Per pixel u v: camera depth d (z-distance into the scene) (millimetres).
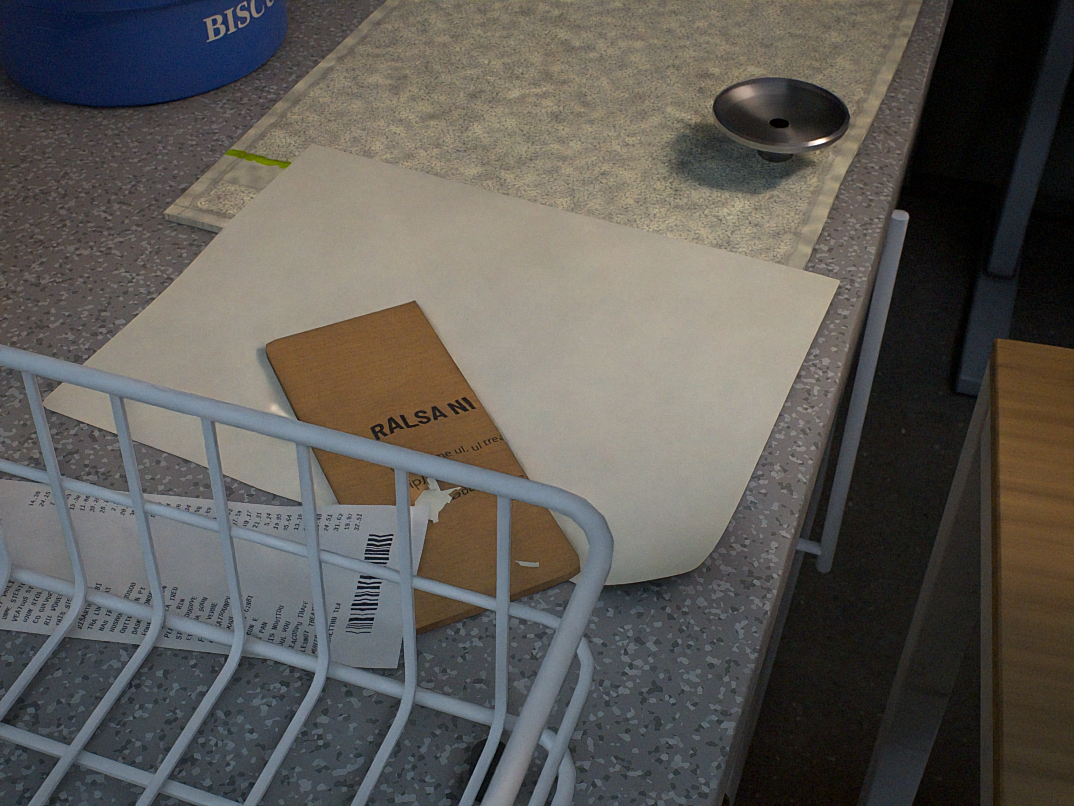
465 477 366
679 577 502
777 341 595
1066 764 609
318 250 642
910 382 1959
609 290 620
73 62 727
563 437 556
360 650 476
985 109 2232
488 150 707
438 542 509
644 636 482
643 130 722
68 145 717
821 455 591
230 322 609
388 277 627
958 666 981
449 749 448
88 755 421
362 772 442
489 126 724
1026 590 683
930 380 1962
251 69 770
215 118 737
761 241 649
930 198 2303
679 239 649
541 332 600
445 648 478
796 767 1493
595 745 449
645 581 501
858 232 663
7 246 651
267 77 770
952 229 2237
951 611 945
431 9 822
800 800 1463
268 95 755
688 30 804
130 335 602
